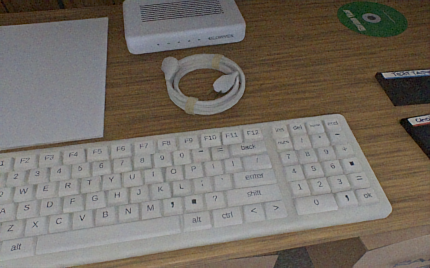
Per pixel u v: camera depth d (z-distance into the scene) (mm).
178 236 317
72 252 307
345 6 621
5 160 361
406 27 574
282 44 545
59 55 518
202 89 474
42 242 307
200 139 388
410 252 447
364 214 332
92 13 607
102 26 572
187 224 318
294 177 351
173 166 358
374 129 423
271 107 450
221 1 568
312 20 592
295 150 380
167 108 448
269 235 329
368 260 426
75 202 332
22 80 480
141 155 367
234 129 398
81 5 680
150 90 472
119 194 337
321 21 590
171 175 351
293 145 384
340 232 334
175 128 425
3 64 504
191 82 483
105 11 612
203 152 370
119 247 310
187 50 535
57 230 317
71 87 470
